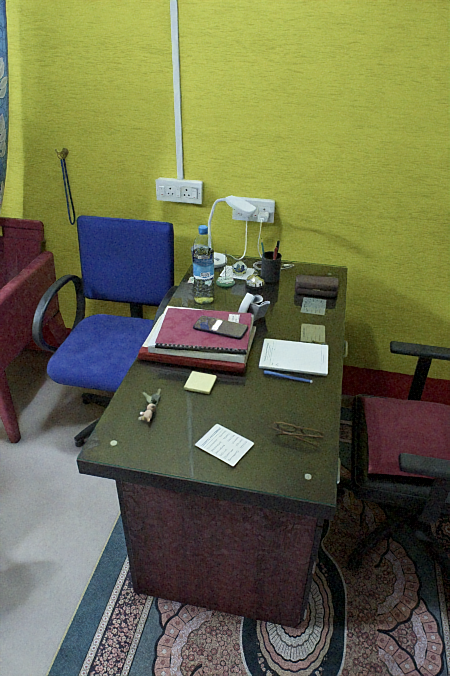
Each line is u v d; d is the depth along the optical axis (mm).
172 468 1280
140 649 1642
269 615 1687
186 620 1716
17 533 1984
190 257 2402
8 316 2181
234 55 1894
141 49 1950
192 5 1834
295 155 2046
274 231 2242
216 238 2320
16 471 2231
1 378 2191
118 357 2108
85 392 2655
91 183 2300
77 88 2081
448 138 1896
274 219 2212
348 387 2626
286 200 2155
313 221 2180
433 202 2034
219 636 1676
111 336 2226
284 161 2068
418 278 2222
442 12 1694
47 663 1612
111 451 1324
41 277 2398
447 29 1716
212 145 2093
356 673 1590
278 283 2053
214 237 2319
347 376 2589
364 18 1748
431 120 1876
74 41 1985
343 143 1983
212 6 1823
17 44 2036
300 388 1532
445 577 1847
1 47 1990
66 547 1938
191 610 1744
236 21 1833
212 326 1645
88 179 2292
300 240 2240
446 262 2157
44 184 2353
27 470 2236
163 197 2220
